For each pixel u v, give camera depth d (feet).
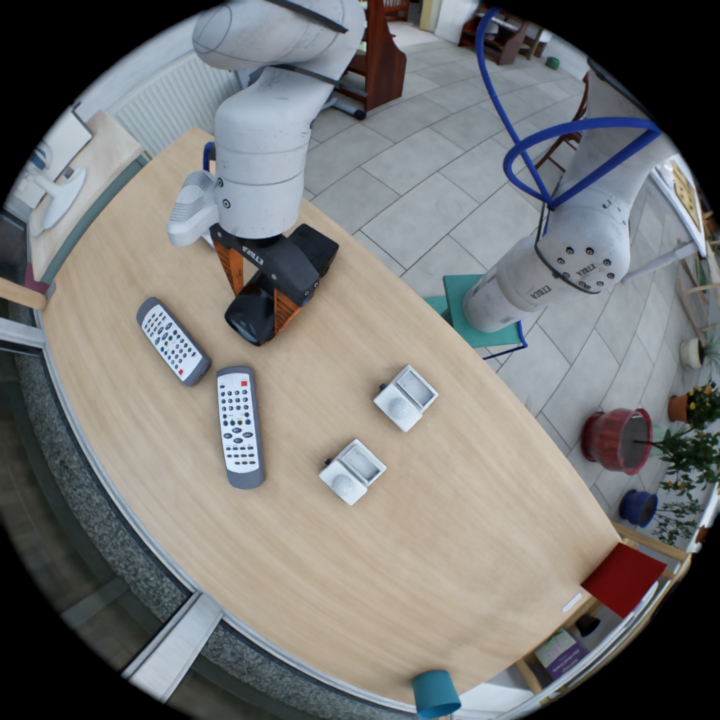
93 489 3.699
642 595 0.628
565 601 1.136
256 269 1.342
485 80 0.505
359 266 1.340
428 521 1.221
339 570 1.195
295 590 1.180
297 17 0.189
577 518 1.204
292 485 1.240
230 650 3.382
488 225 4.160
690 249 2.062
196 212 0.607
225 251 0.985
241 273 1.131
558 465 1.240
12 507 1.960
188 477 1.239
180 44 1.732
